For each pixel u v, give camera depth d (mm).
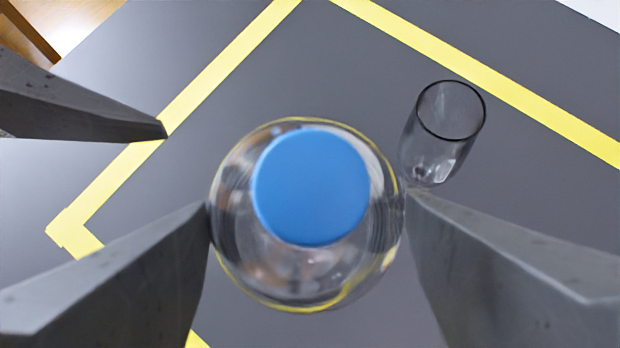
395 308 474
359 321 472
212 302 489
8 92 119
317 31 616
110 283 59
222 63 605
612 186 508
